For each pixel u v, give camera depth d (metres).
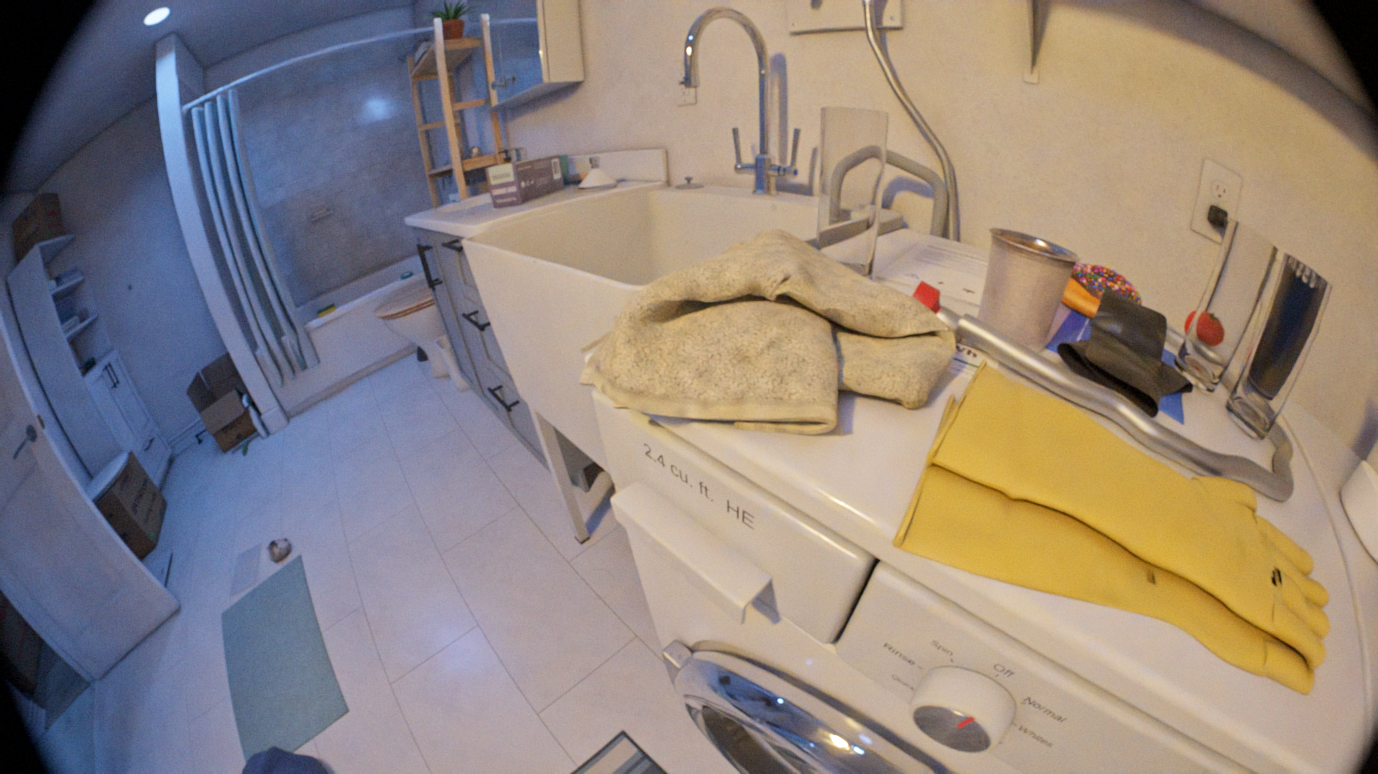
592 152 1.191
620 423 0.279
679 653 0.446
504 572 1.092
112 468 0.759
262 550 1.071
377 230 2.278
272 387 1.637
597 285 0.380
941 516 0.154
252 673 0.696
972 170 0.548
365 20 1.419
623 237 0.891
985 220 0.577
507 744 0.720
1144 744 0.084
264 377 1.561
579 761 0.705
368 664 0.823
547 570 1.101
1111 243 0.435
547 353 0.576
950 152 0.558
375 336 2.035
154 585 0.662
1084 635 0.106
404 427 1.660
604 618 0.987
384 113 1.905
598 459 0.655
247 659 0.724
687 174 0.987
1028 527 0.142
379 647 0.868
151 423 1.285
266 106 1.265
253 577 0.961
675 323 0.233
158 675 0.523
